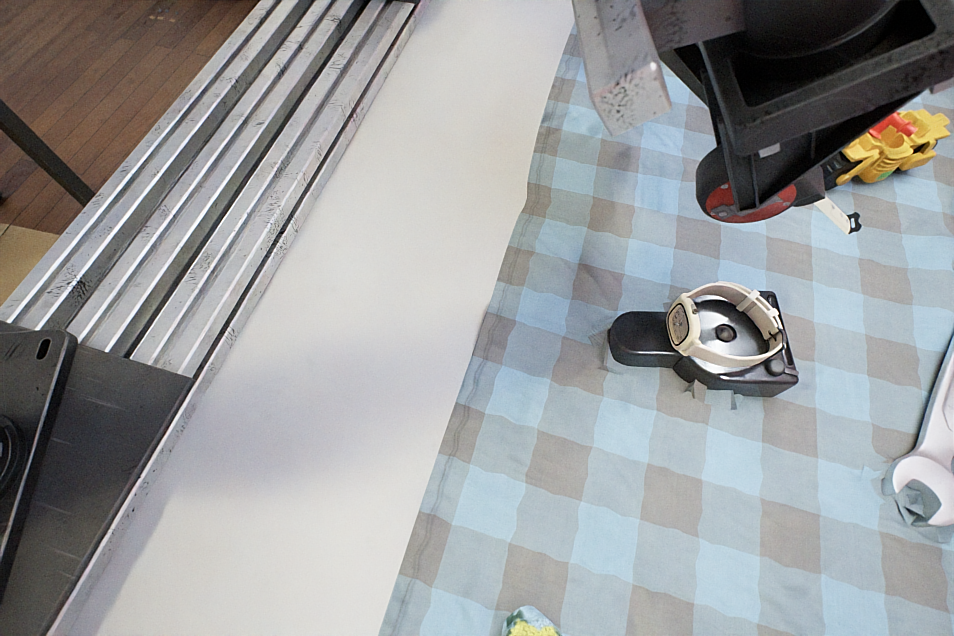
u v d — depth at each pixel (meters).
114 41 2.001
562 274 0.420
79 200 1.396
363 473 0.346
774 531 0.331
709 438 0.360
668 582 0.316
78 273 0.371
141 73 1.913
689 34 0.190
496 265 0.428
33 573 0.274
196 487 0.340
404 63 0.552
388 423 0.363
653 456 0.353
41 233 1.432
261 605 0.308
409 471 0.347
